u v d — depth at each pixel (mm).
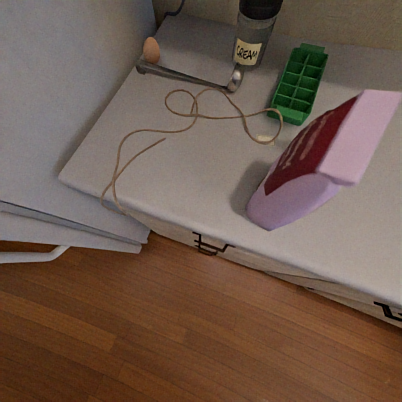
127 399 937
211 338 1018
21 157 321
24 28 282
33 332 1036
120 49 454
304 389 953
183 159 376
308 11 472
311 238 318
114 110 423
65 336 1026
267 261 518
